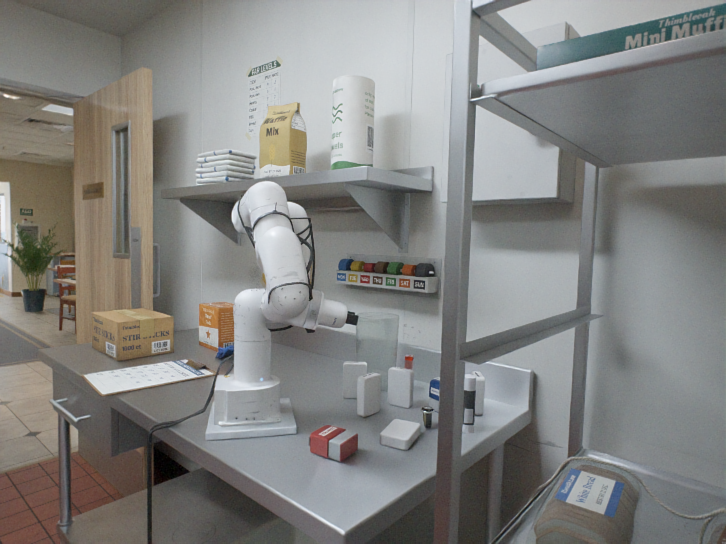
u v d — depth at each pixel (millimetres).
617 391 1051
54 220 9762
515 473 1218
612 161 938
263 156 1523
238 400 968
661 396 995
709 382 939
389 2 1440
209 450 889
